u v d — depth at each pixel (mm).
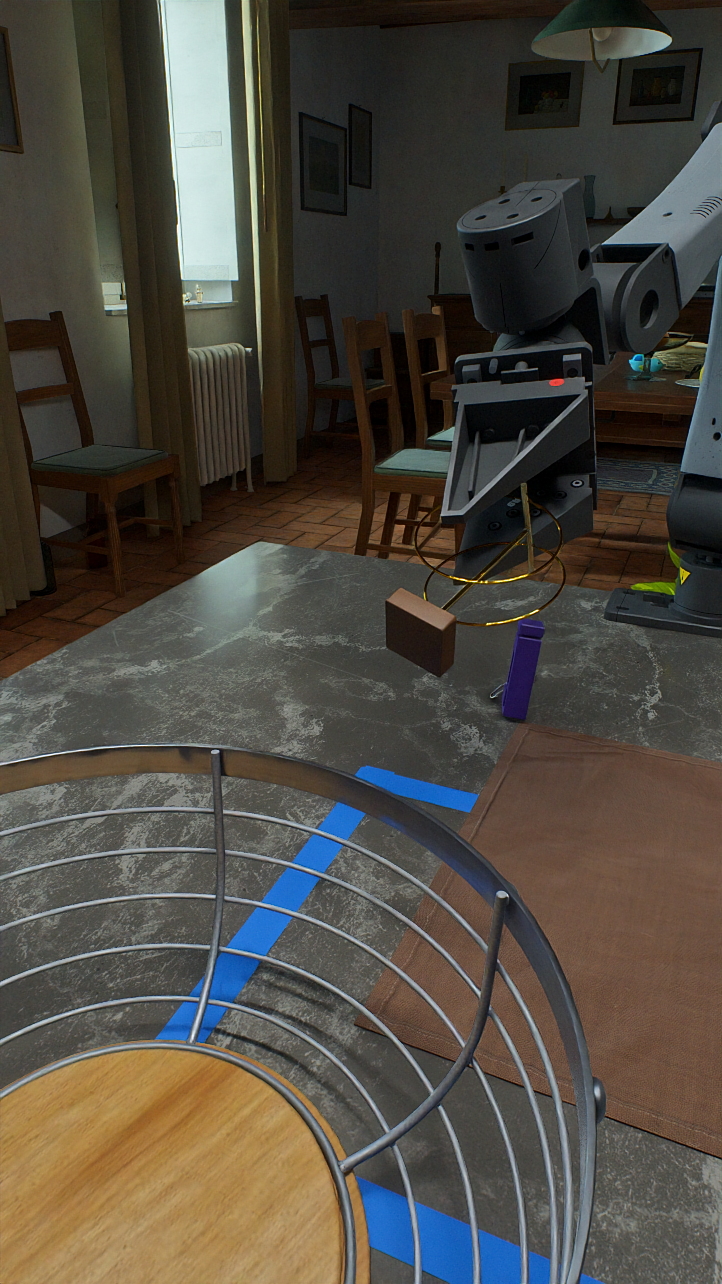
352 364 2727
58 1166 307
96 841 513
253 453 4623
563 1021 245
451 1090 357
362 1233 292
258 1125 322
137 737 627
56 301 3088
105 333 3362
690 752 608
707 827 524
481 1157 330
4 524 2690
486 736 629
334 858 499
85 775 373
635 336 544
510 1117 346
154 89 2998
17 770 361
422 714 660
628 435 2370
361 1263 283
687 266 557
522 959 424
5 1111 327
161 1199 296
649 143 4943
